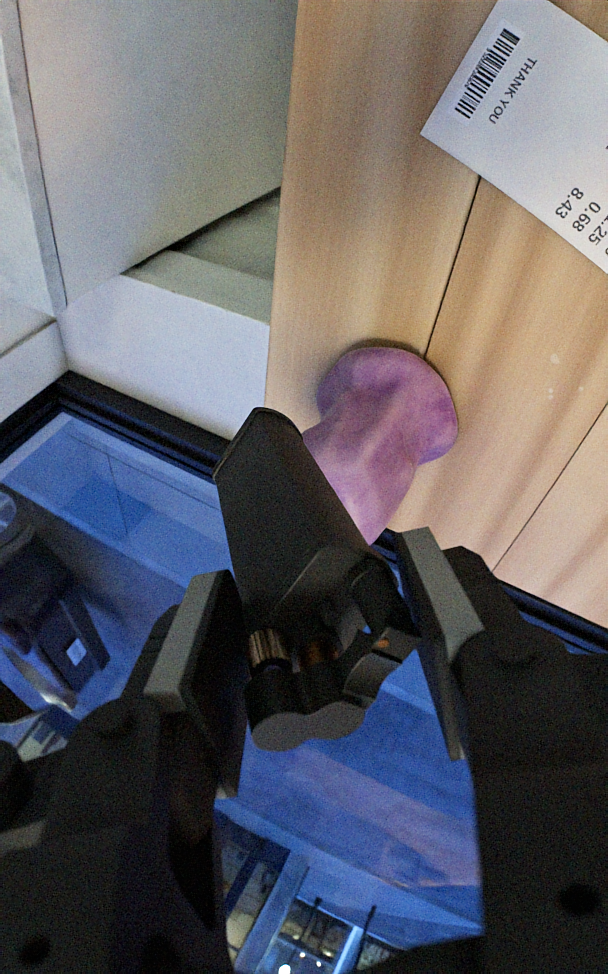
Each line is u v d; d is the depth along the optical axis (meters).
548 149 0.210
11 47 0.445
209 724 0.069
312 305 0.332
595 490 0.322
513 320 0.276
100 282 0.758
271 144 1.006
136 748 0.055
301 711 0.076
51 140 0.558
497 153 0.222
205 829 0.063
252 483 0.130
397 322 0.312
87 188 0.647
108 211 0.703
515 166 0.222
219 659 0.081
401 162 0.246
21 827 0.052
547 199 0.225
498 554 0.403
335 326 0.335
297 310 0.340
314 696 0.078
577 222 0.225
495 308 0.277
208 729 0.068
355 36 0.213
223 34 0.718
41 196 0.583
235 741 0.079
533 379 0.294
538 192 0.225
